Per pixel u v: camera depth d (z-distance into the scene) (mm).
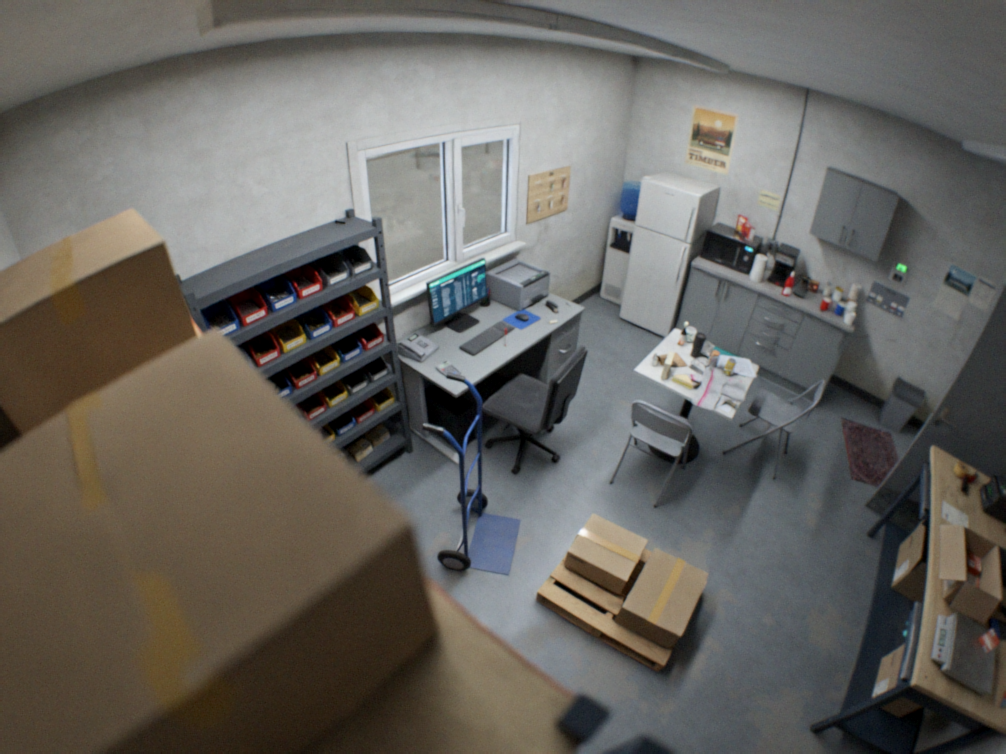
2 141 895
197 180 1654
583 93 3438
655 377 2802
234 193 1824
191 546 277
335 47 1819
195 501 309
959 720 913
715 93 3468
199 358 464
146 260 614
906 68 717
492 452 3273
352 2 825
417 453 3248
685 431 2456
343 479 340
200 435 367
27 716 139
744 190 3768
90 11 394
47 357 519
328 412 2501
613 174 4400
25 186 1052
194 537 283
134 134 1334
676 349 3055
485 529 2744
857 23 530
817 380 3530
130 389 415
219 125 1609
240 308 1980
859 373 3687
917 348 3142
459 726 371
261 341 2188
